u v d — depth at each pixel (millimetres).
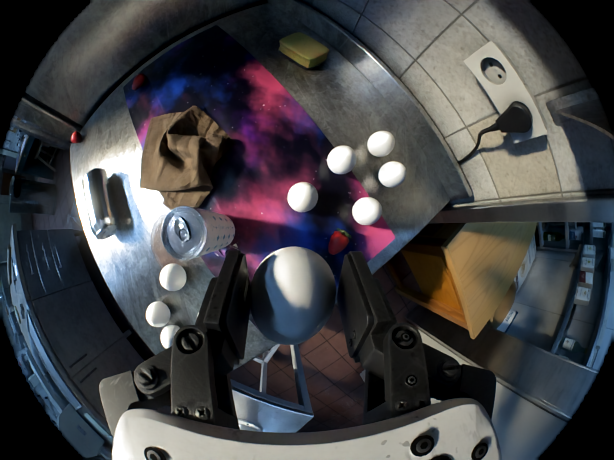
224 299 61
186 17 213
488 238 596
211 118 294
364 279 74
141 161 274
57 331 312
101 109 237
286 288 78
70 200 884
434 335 1009
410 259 988
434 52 191
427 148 340
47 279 382
